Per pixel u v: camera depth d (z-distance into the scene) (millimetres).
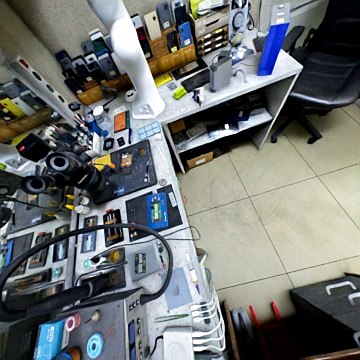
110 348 358
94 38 890
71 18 807
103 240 621
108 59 883
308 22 1151
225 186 1351
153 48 950
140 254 514
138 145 773
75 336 386
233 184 1341
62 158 313
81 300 418
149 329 462
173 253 535
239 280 1051
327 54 1056
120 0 506
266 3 940
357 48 955
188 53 949
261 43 877
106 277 533
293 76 793
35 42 810
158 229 581
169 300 478
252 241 1127
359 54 962
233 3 835
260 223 1163
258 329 880
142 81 691
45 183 296
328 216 1076
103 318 387
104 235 620
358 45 947
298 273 990
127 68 618
